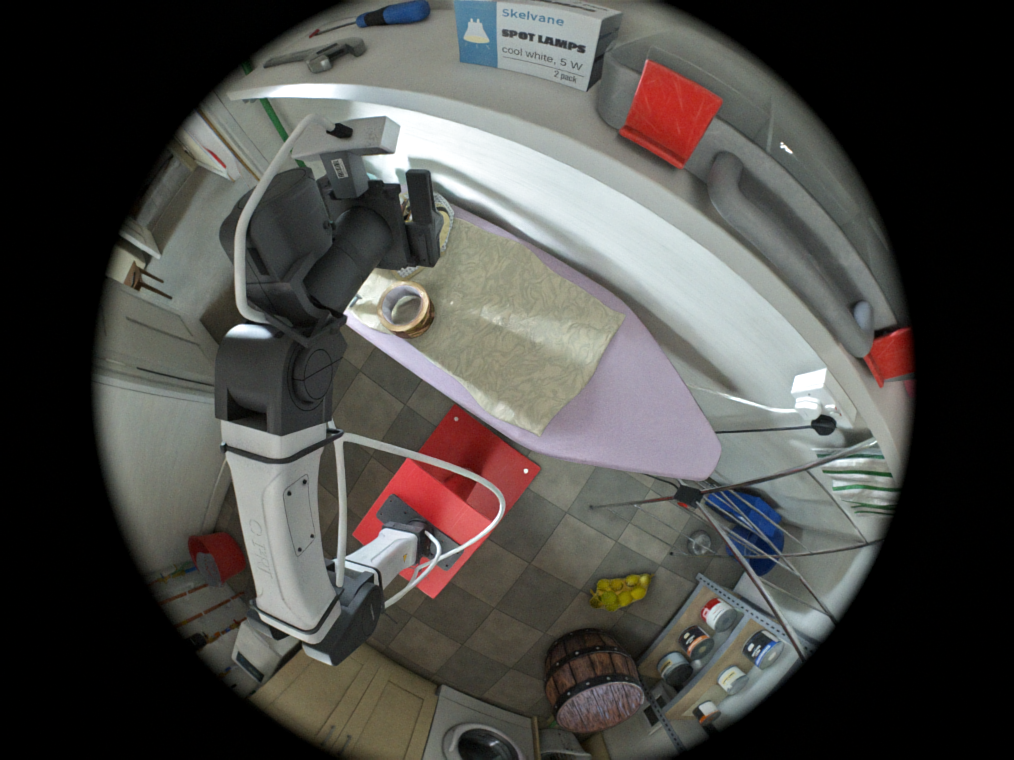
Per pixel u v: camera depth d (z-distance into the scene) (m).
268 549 0.155
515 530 1.360
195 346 1.235
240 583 1.278
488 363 0.582
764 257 0.131
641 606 1.280
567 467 1.403
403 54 0.166
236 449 0.149
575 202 0.466
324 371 0.182
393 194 0.222
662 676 1.006
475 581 1.320
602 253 0.548
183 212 1.762
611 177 0.152
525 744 0.896
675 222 0.152
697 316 0.522
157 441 0.787
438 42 0.169
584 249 0.571
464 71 0.156
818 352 0.141
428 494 0.630
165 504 0.888
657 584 1.298
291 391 0.157
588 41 0.110
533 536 1.354
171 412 0.838
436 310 0.599
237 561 1.233
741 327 0.456
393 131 0.172
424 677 1.214
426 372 0.581
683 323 0.571
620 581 1.262
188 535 1.102
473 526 0.619
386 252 0.261
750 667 0.730
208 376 1.100
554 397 0.570
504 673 1.224
